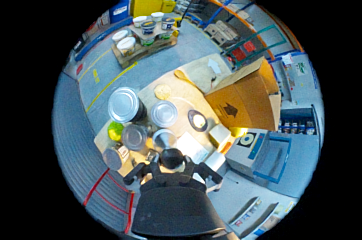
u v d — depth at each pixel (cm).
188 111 46.3
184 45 137.5
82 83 60.0
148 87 38.7
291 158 62.1
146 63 113.7
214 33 144.9
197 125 46.9
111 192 43.8
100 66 77.2
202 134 49.3
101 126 88.2
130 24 81.1
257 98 22.4
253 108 26.9
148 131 38.2
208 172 11.0
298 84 79.7
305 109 64.7
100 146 28.2
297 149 57.0
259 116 26.3
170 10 104.0
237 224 39.1
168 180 9.1
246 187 108.1
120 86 100.2
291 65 70.5
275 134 138.5
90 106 77.0
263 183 83.4
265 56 144.2
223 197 121.5
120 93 18.1
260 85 18.3
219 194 134.4
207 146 50.6
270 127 23.4
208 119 50.7
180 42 134.2
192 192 5.1
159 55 120.8
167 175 10.1
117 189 56.4
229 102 36.3
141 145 27.3
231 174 163.1
